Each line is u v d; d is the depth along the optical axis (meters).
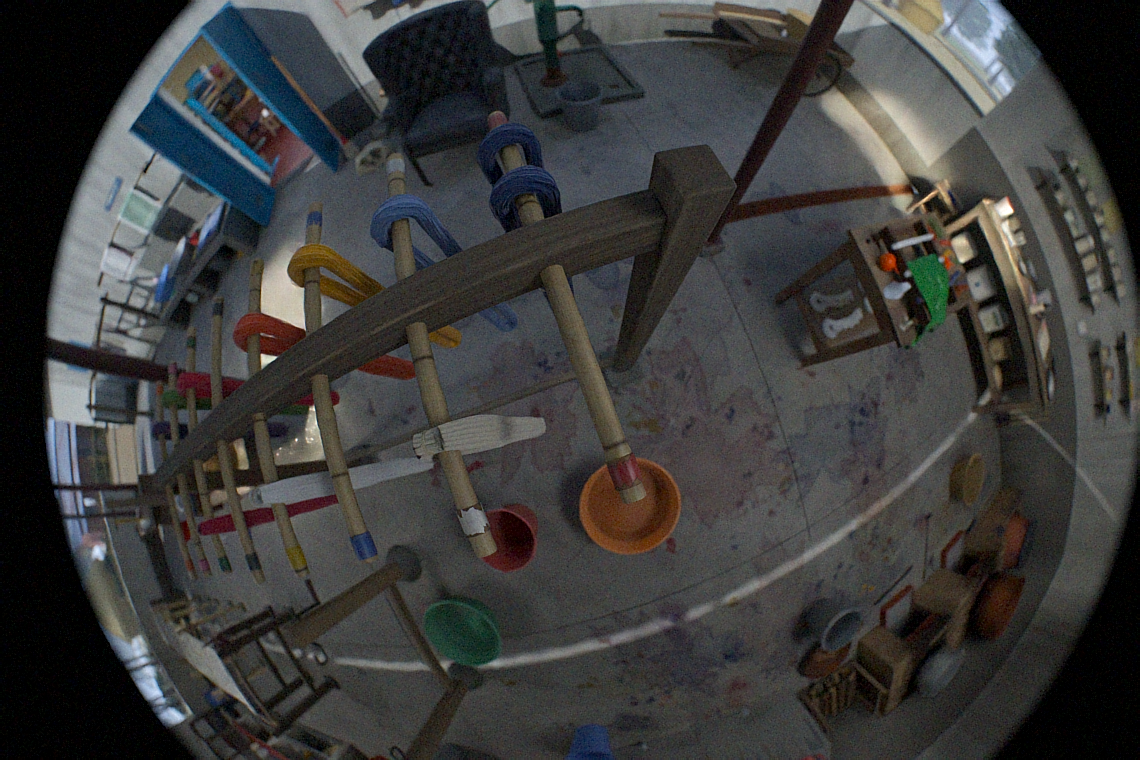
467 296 0.354
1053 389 0.714
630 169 1.820
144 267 1.020
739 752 0.995
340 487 0.336
